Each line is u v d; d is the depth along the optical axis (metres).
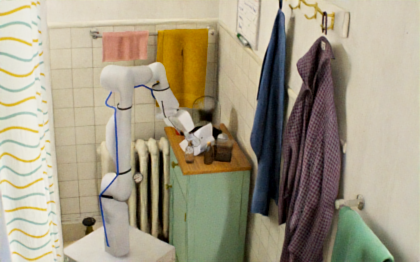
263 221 2.635
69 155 3.270
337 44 1.817
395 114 1.515
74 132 3.223
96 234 2.479
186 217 2.770
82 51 3.053
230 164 2.700
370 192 1.671
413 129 1.436
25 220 1.114
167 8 3.069
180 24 3.121
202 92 3.192
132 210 3.256
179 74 3.141
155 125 3.322
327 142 1.826
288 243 2.034
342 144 1.813
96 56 3.082
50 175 1.403
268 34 2.421
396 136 1.517
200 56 3.109
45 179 1.128
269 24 2.401
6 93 1.013
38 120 1.079
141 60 3.150
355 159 1.750
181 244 2.980
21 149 1.055
